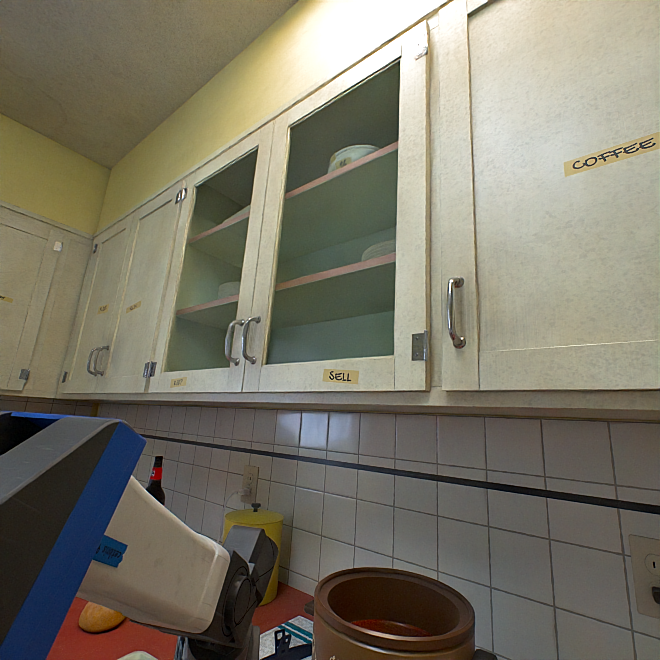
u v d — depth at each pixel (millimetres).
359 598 658
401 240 667
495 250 564
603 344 446
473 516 775
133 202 1661
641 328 434
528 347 504
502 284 545
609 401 446
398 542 860
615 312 453
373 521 911
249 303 907
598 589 630
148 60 1379
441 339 598
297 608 898
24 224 1677
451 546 788
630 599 604
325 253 1234
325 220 1071
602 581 629
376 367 638
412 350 602
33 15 1246
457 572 770
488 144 612
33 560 134
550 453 717
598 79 528
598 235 483
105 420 169
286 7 1173
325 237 1168
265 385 803
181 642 426
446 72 692
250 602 331
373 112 1006
